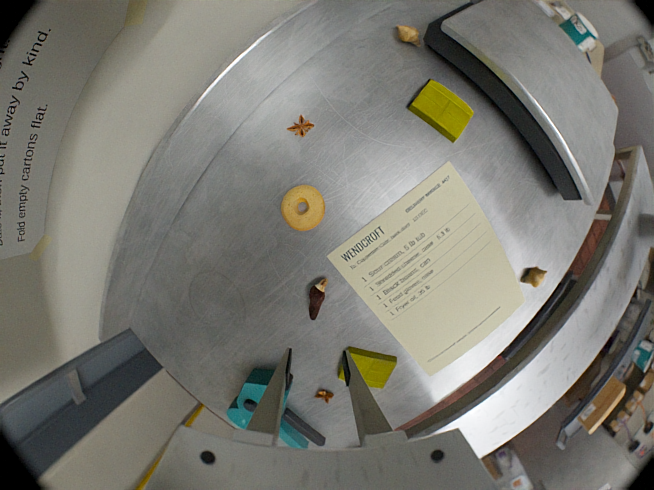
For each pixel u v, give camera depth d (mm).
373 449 60
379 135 264
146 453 596
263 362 325
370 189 275
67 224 129
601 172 152
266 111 271
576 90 137
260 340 319
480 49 158
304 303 303
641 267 182
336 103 262
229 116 241
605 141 140
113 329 290
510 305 276
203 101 184
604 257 214
